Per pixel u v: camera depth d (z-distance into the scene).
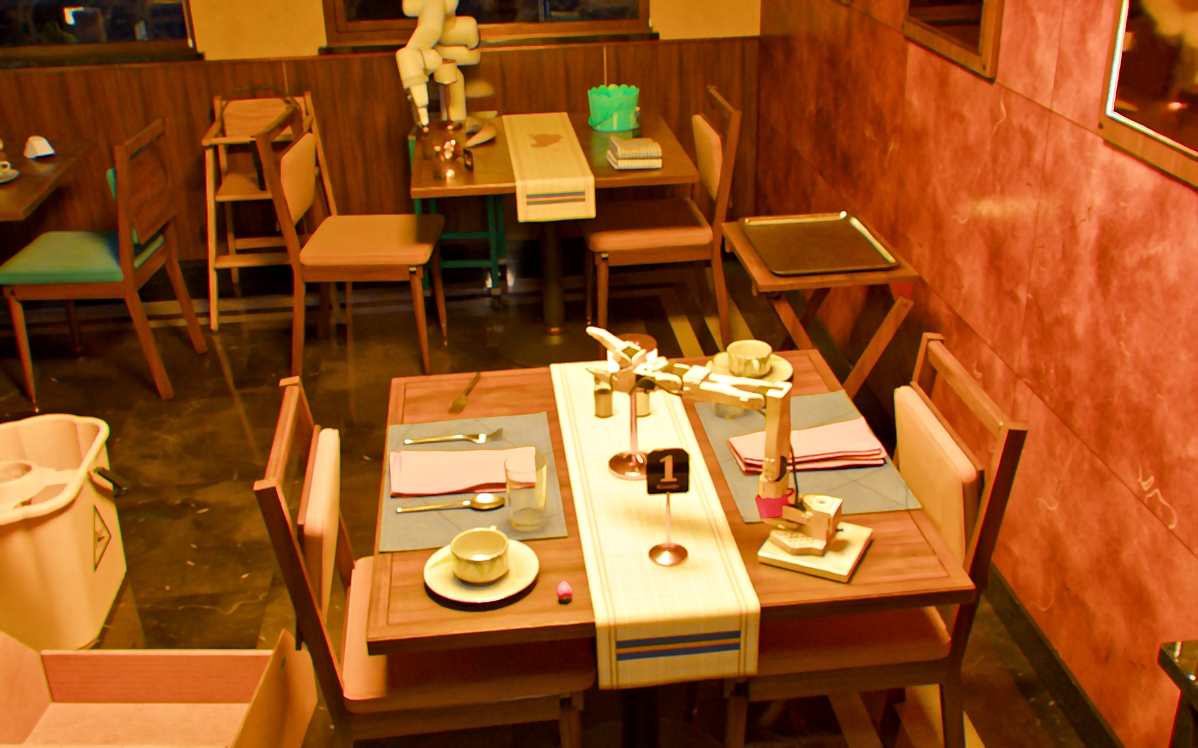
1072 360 2.599
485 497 2.127
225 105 4.804
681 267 5.358
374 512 3.577
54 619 2.940
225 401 4.267
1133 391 2.361
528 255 5.446
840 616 2.269
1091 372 2.520
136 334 4.829
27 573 2.867
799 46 4.559
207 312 5.020
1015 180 2.812
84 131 5.019
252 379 4.425
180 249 5.266
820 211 4.435
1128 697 2.463
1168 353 2.230
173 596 3.222
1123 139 2.289
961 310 3.186
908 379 3.627
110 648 3.029
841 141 4.122
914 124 3.430
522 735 2.712
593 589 1.887
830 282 3.111
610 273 5.312
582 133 4.436
